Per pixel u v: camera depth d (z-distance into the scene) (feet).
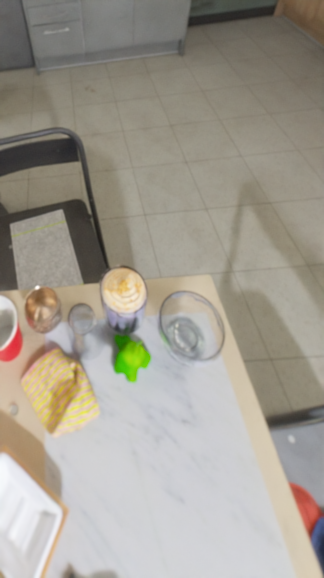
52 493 1.536
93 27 7.954
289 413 2.519
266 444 1.645
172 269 4.619
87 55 8.722
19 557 1.435
